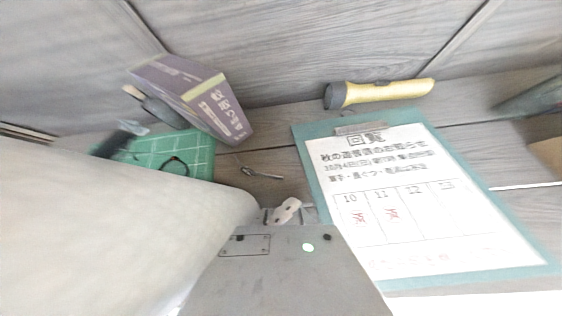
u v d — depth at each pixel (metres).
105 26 0.157
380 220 0.168
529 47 0.229
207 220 0.077
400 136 0.213
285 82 0.252
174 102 0.166
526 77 0.240
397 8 0.164
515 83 0.237
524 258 0.139
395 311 0.612
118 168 0.055
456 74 0.268
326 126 0.238
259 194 0.207
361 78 0.258
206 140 0.260
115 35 0.165
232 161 0.237
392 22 0.176
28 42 0.165
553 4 0.173
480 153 0.195
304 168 0.210
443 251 0.149
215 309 0.056
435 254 0.149
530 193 0.168
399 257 0.151
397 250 0.154
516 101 0.223
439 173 0.183
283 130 0.253
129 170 0.059
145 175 0.063
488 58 0.241
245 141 0.252
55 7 0.141
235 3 0.149
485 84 0.244
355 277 0.068
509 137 0.200
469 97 0.236
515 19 0.185
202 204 0.080
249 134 0.252
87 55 0.182
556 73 0.236
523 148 0.191
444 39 0.201
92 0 0.138
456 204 0.166
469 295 0.138
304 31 0.177
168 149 0.261
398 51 0.212
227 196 0.121
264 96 0.279
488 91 0.237
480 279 0.138
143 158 0.259
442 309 0.598
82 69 0.198
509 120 0.211
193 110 0.149
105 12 0.147
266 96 0.279
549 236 0.150
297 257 0.080
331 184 0.194
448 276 0.141
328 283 0.065
